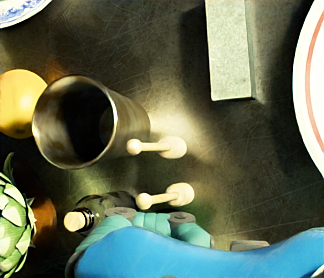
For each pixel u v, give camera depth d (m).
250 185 0.485
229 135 0.493
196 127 0.504
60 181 0.552
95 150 0.510
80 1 0.551
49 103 0.454
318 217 0.464
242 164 0.488
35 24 0.568
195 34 0.508
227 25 0.471
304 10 0.474
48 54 0.562
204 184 0.500
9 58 0.578
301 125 0.453
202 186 0.501
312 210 0.466
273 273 0.164
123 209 0.263
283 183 0.475
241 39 0.466
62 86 0.447
